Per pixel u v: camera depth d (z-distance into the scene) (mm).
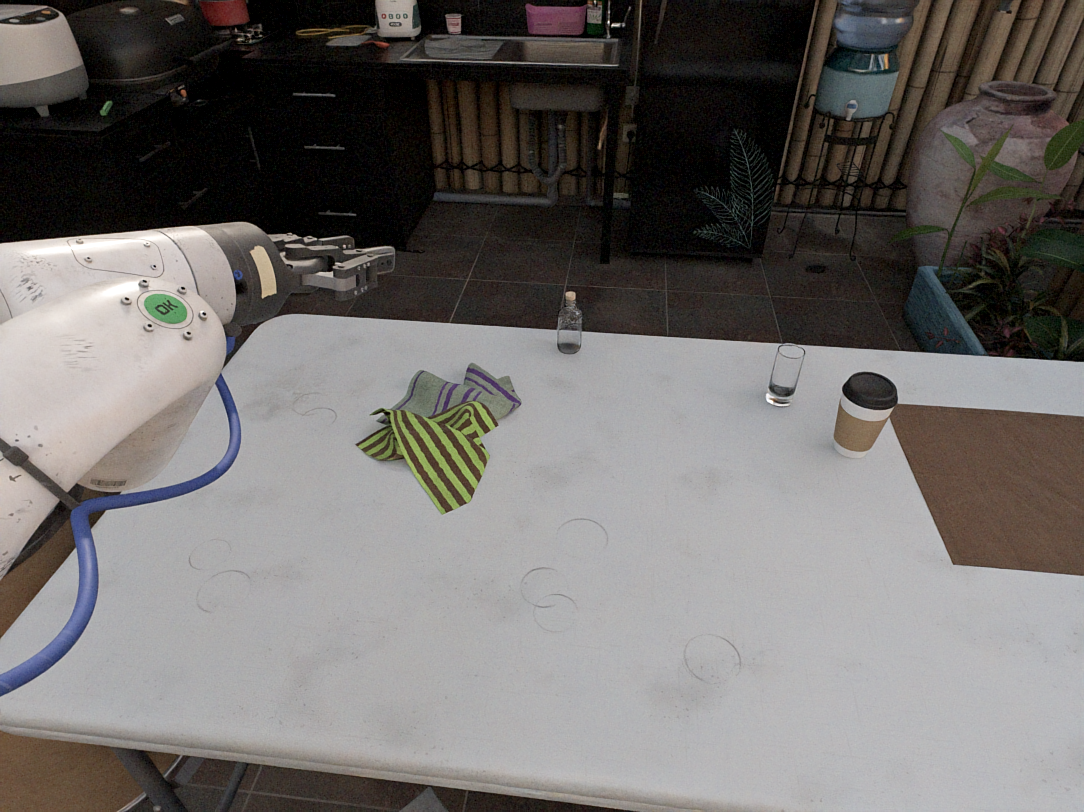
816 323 2605
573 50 2869
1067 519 858
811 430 991
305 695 684
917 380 1082
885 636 733
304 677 699
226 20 2830
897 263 2974
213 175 2544
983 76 2896
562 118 2879
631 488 902
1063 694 684
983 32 2866
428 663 710
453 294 2782
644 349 1151
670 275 2900
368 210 2967
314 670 705
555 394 1057
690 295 2770
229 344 499
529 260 3009
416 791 1321
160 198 2265
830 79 2618
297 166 2885
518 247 3106
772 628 741
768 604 764
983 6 2828
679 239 2887
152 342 352
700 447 963
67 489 316
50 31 1977
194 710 673
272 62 2616
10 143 2011
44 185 2103
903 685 691
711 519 861
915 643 727
